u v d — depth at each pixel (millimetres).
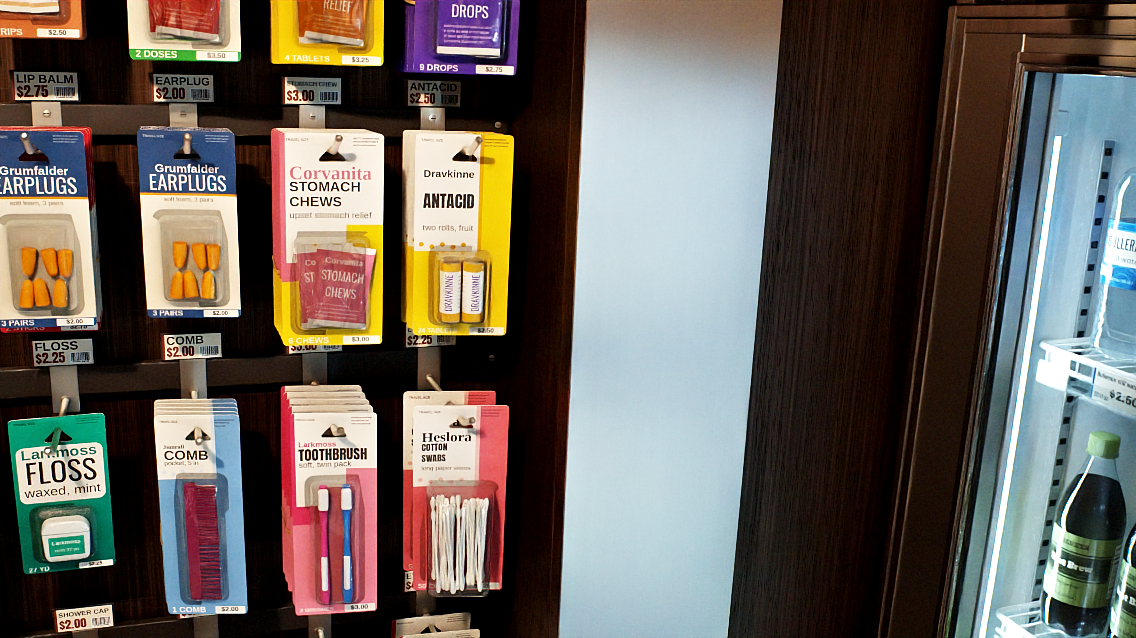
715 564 1141
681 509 1109
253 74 1097
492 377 1269
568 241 1018
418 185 1029
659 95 991
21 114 1009
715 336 1073
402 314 1129
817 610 1244
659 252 1029
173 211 970
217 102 1092
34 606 1150
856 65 1088
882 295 1167
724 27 996
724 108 1016
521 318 1169
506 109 1187
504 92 1191
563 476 1060
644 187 1008
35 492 1007
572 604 1092
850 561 1243
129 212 1089
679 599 1136
